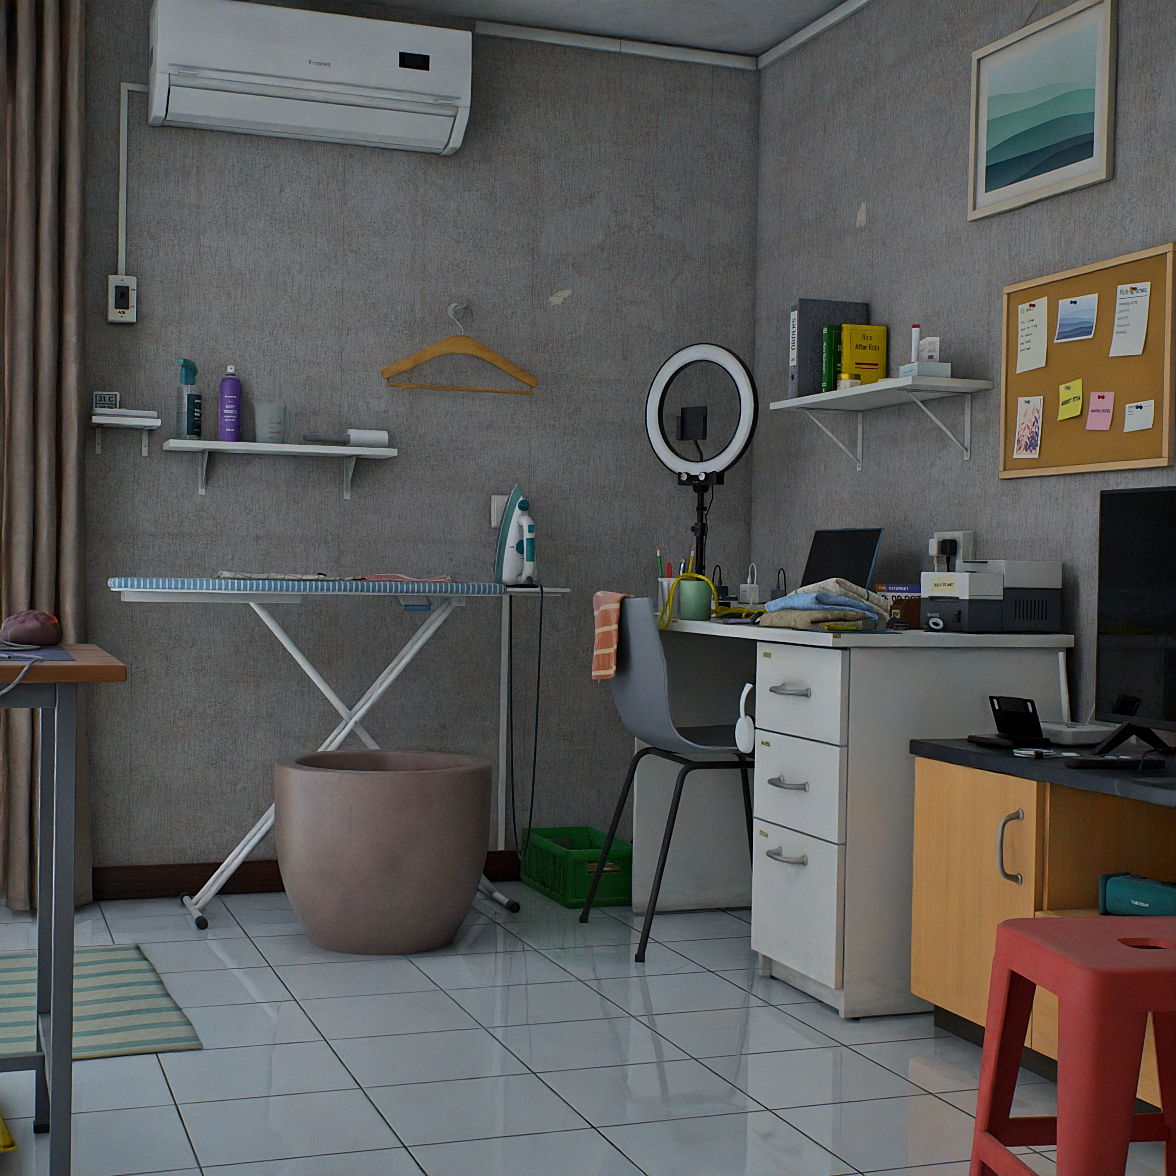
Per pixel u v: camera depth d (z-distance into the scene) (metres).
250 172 4.454
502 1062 2.988
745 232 4.941
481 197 4.668
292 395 4.503
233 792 4.470
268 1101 2.747
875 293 4.300
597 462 4.799
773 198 4.854
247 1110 2.700
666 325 4.862
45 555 4.103
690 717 4.334
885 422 4.246
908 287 4.149
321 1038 3.119
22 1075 2.862
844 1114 2.734
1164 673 2.974
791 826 3.477
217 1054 3.005
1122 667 3.082
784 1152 2.549
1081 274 3.484
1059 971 1.874
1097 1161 1.801
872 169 4.322
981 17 3.863
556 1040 3.134
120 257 4.333
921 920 3.244
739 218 4.933
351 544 4.564
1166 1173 2.137
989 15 3.833
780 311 4.803
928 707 3.355
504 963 3.738
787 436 4.753
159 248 4.379
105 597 4.350
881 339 4.216
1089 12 3.471
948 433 3.870
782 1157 2.527
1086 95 3.477
